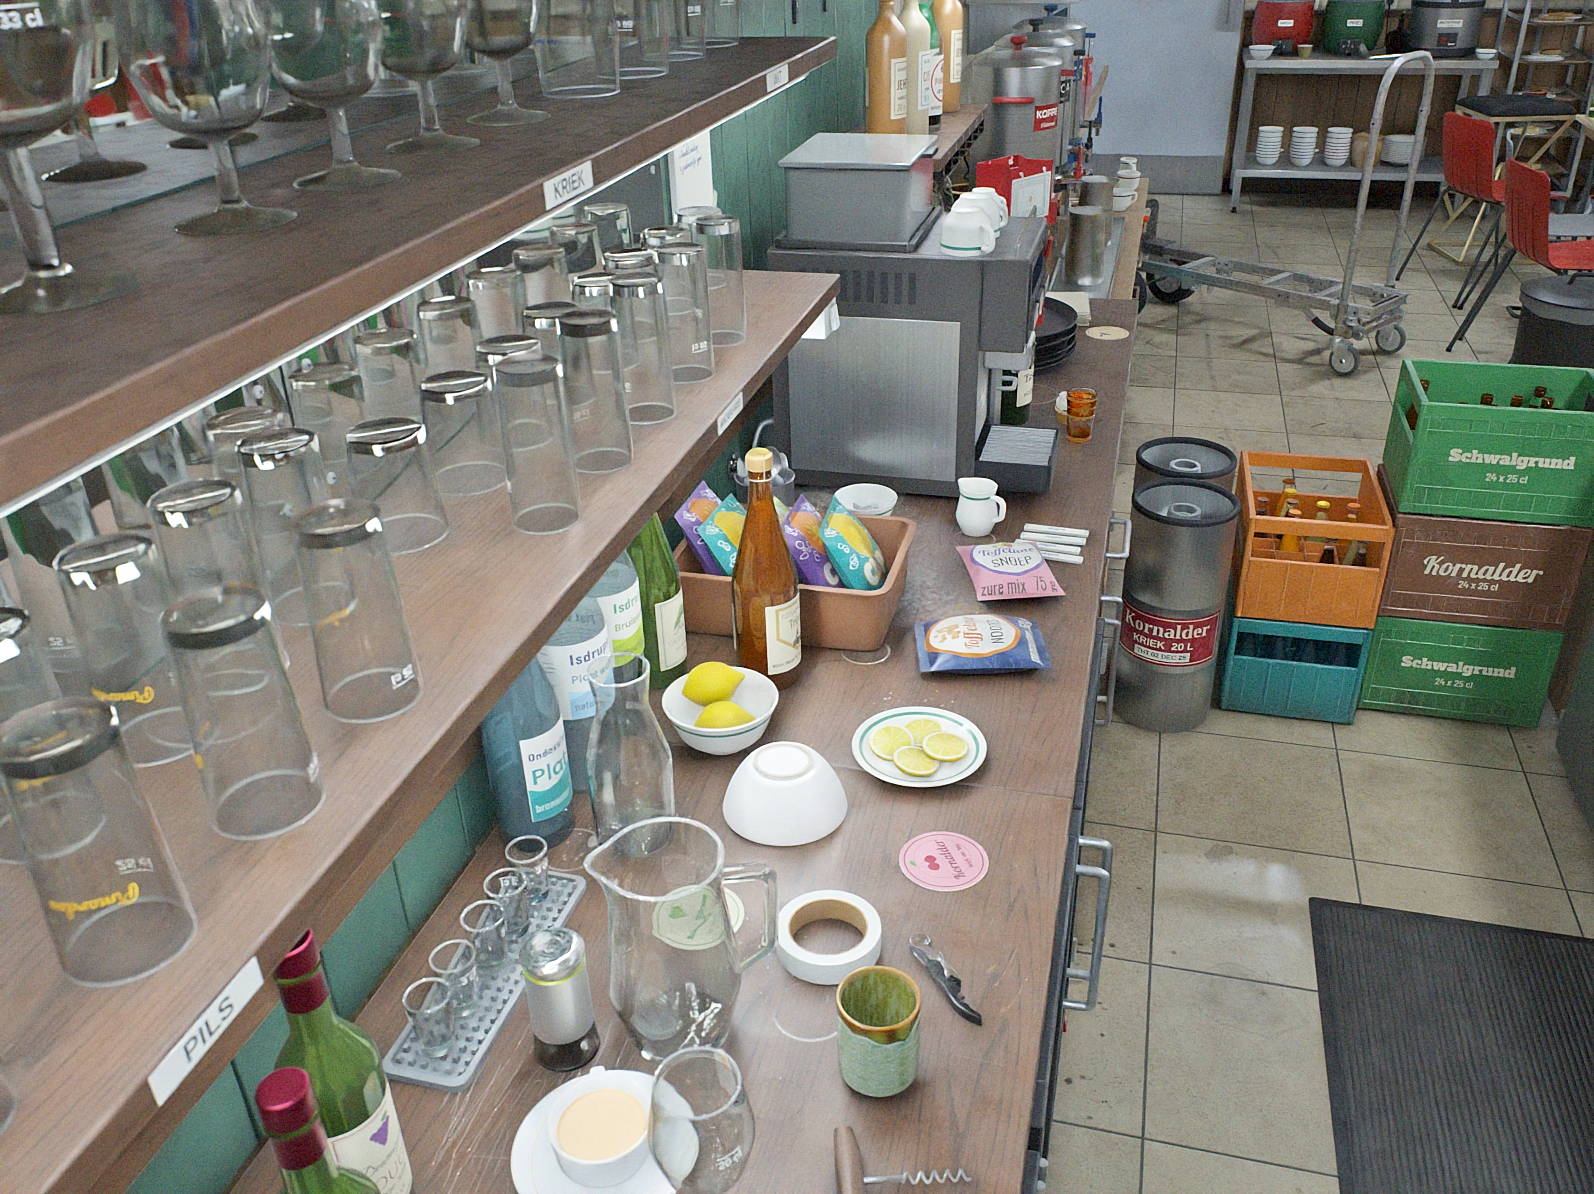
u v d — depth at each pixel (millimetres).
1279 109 7898
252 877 718
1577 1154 2069
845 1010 1130
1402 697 3127
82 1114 581
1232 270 5778
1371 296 5342
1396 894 2606
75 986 650
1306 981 2411
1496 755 2998
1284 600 3002
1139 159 8127
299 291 657
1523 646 2987
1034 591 1856
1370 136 4812
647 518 1154
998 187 2593
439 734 835
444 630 951
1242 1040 2294
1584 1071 2209
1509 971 2411
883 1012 1153
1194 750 3048
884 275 2011
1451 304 6014
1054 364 2690
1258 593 3007
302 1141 780
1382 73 7168
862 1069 1097
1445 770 2954
